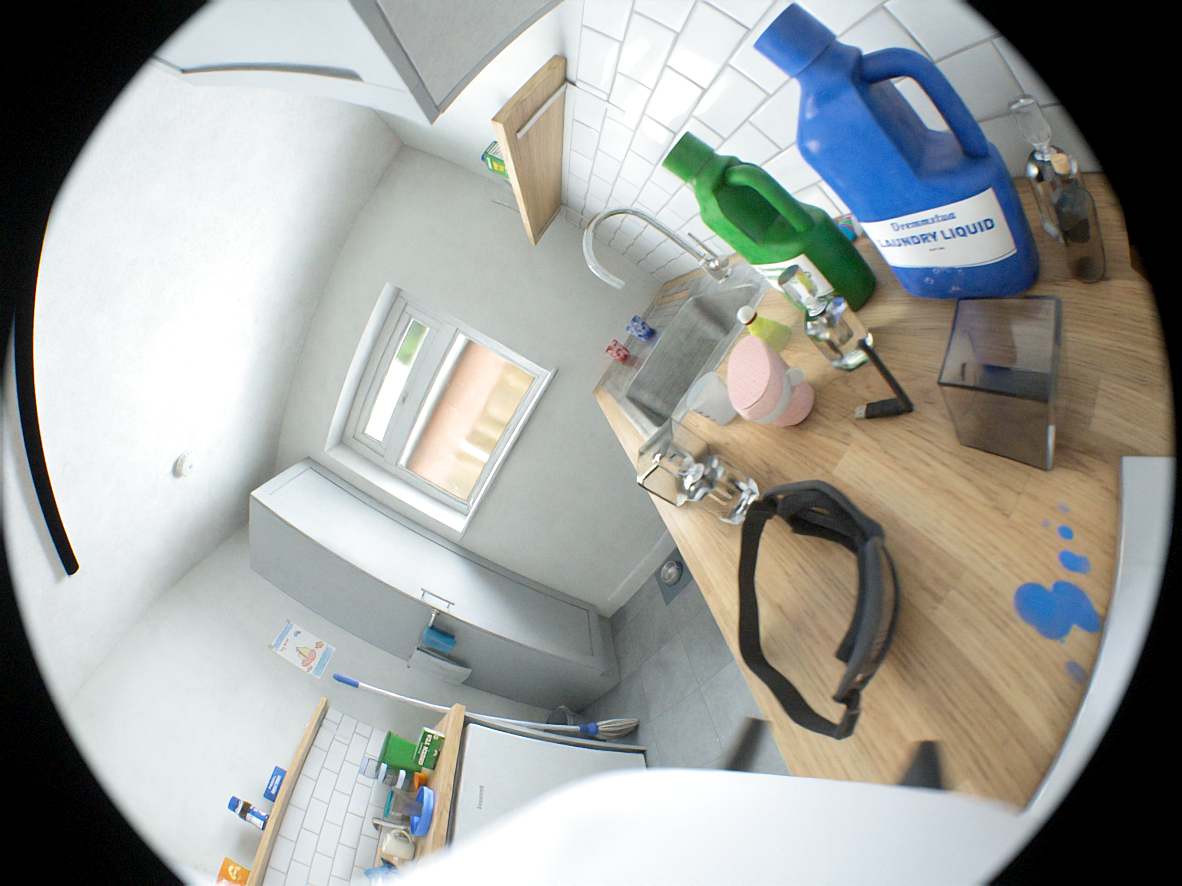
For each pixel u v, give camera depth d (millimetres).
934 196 112
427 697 1337
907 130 95
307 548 1166
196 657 630
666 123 421
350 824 559
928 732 83
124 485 425
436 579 1471
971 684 77
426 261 1270
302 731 777
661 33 217
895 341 237
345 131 687
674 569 1764
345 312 1297
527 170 615
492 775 752
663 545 1874
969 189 83
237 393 971
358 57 114
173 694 424
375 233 1183
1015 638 65
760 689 210
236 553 1172
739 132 352
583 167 741
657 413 1034
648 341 1128
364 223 1155
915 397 200
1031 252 74
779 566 268
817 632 198
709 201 312
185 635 648
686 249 708
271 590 1201
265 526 1112
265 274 817
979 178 71
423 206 1171
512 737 927
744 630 243
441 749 788
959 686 83
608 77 353
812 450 297
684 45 225
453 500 1872
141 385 433
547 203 949
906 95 112
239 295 740
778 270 337
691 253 713
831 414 291
